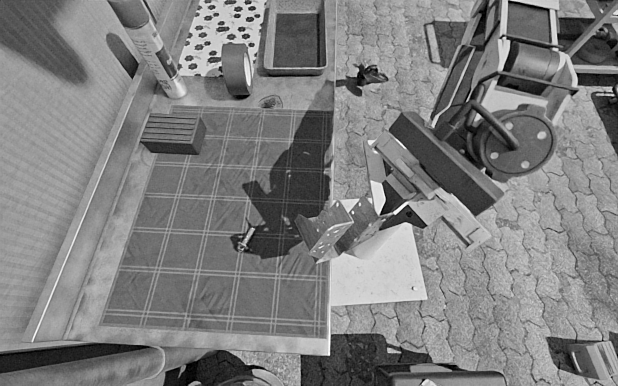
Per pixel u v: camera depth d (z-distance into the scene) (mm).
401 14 2198
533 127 252
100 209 581
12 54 441
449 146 284
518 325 1276
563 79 278
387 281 1347
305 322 514
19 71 452
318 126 700
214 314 521
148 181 637
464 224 344
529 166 262
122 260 563
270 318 517
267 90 752
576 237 1446
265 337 506
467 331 1267
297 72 757
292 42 826
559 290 1340
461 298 1325
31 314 489
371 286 1337
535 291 1339
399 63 1973
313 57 799
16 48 447
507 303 1315
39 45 482
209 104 732
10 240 451
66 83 536
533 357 1224
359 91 1866
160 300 531
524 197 1541
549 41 313
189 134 626
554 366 1209
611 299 1322
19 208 462
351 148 1679
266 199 617
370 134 1720
